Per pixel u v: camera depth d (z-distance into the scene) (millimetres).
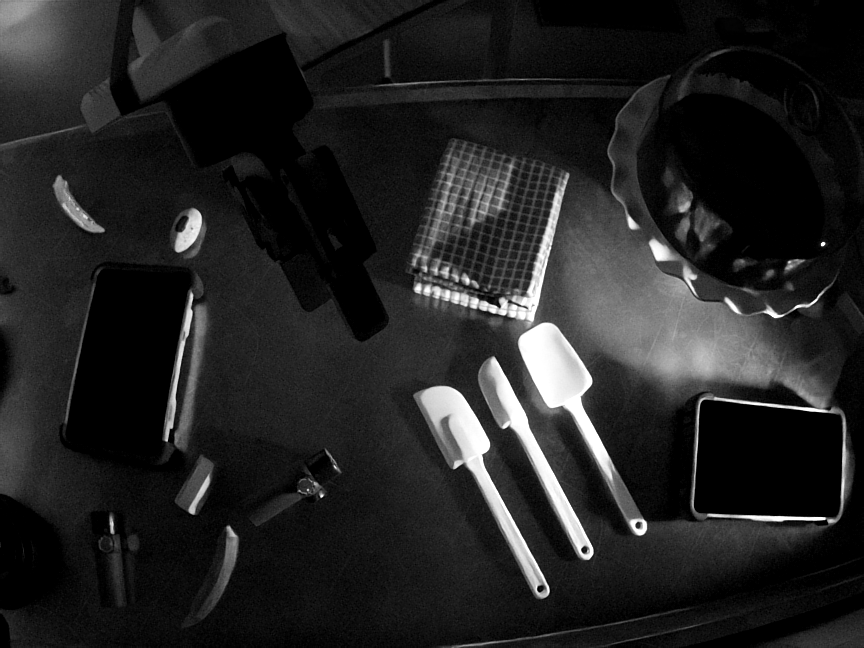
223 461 693
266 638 640
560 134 819
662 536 680
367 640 644
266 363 725
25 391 706
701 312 756
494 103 830
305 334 736
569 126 823
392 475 695
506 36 1122
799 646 506
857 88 1998
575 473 699
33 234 765
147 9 278
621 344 742
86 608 637
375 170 796
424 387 722
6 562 617
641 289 762
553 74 1925
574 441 709
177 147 803
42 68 1922
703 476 667
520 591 662
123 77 259
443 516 684
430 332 740
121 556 644
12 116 1863
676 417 719
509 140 814
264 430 704
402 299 750
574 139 818
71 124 1849
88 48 1943
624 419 717
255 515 649
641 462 704
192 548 664
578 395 706
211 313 740
